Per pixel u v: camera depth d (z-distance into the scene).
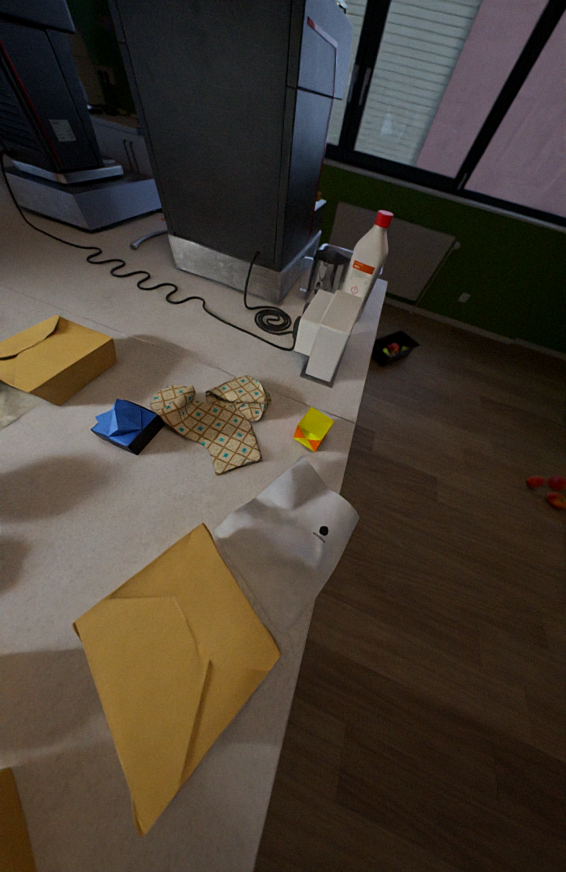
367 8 1.496
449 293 2.449
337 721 0.835
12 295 0.549
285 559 0.305
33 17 0.539
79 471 0.351
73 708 0.227
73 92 0.645
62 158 0.673
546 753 0.867
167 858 0.192
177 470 0.373
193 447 0.400
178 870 0.189
